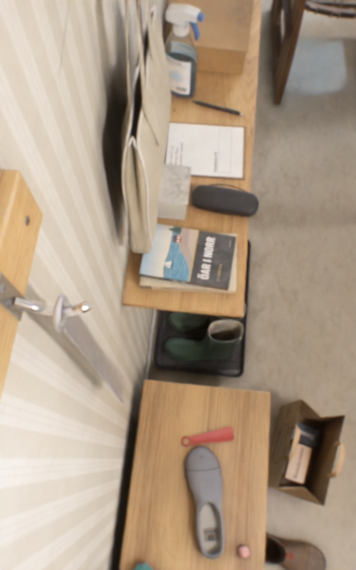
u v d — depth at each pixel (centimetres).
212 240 106.5
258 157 232.4
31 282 45.4
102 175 72.8
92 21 58.0
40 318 49.3
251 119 123.8
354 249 216.2
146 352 189.9
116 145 81.7
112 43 70.5
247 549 131.9
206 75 128.6
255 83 128.0
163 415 145.7
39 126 43.4
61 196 52.4
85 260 67.1
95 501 98.0
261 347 199.6
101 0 61.4
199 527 130.5
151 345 196.8
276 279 210.4
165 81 81.0
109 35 68.0
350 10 208.0
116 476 130.4
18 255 36.9
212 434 143.8
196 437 143.3
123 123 71.2
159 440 143.2
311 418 179.5
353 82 249.7
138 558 132.3
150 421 145.0
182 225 112.8
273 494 180.0
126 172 69.0
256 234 217.8
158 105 73.6
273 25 254.6
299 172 229.9
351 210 223.1
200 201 111.5
